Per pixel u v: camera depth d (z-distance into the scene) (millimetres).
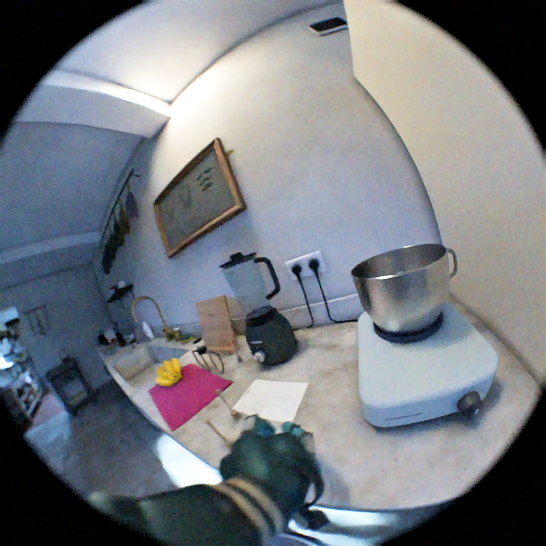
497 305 169
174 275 1046
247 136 618
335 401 292
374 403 179
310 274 653
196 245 887
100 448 618
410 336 254
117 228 1204
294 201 618
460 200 243
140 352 1175
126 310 1814
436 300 208
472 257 256
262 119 570
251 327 539
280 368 492
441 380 140
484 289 218
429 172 330
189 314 1077
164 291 1159
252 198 686
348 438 191
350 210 543
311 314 665
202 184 763
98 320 2381
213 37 351
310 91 453
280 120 543
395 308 246
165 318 1267
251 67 490
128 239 1297
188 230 873
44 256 1036
